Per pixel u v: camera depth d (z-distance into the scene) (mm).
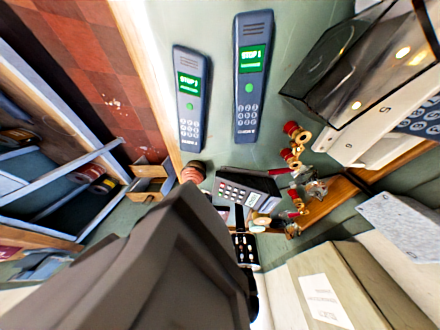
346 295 247
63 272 60
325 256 287
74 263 69
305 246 451
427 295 213
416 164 216
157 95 191
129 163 1474
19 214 1039
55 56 841
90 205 1249
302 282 364
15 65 696
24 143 937
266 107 201
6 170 977
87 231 995
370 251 270
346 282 245
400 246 206
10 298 804
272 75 172
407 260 226
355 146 193
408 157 214
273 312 724
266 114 209
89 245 983
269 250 784
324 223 376
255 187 275
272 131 231
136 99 986
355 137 194
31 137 957
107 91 955
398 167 230
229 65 165
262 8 135
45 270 763
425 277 212
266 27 130
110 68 862
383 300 219
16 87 779
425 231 185
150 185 1487
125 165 1497
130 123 1125
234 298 67
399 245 206
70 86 945
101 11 710
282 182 340
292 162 221
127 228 1081
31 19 753
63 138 1000
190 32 146
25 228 731
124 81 908
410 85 148
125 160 1440
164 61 163
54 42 800
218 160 283
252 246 281
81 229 1073
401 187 229
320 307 306
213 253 65
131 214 1183
